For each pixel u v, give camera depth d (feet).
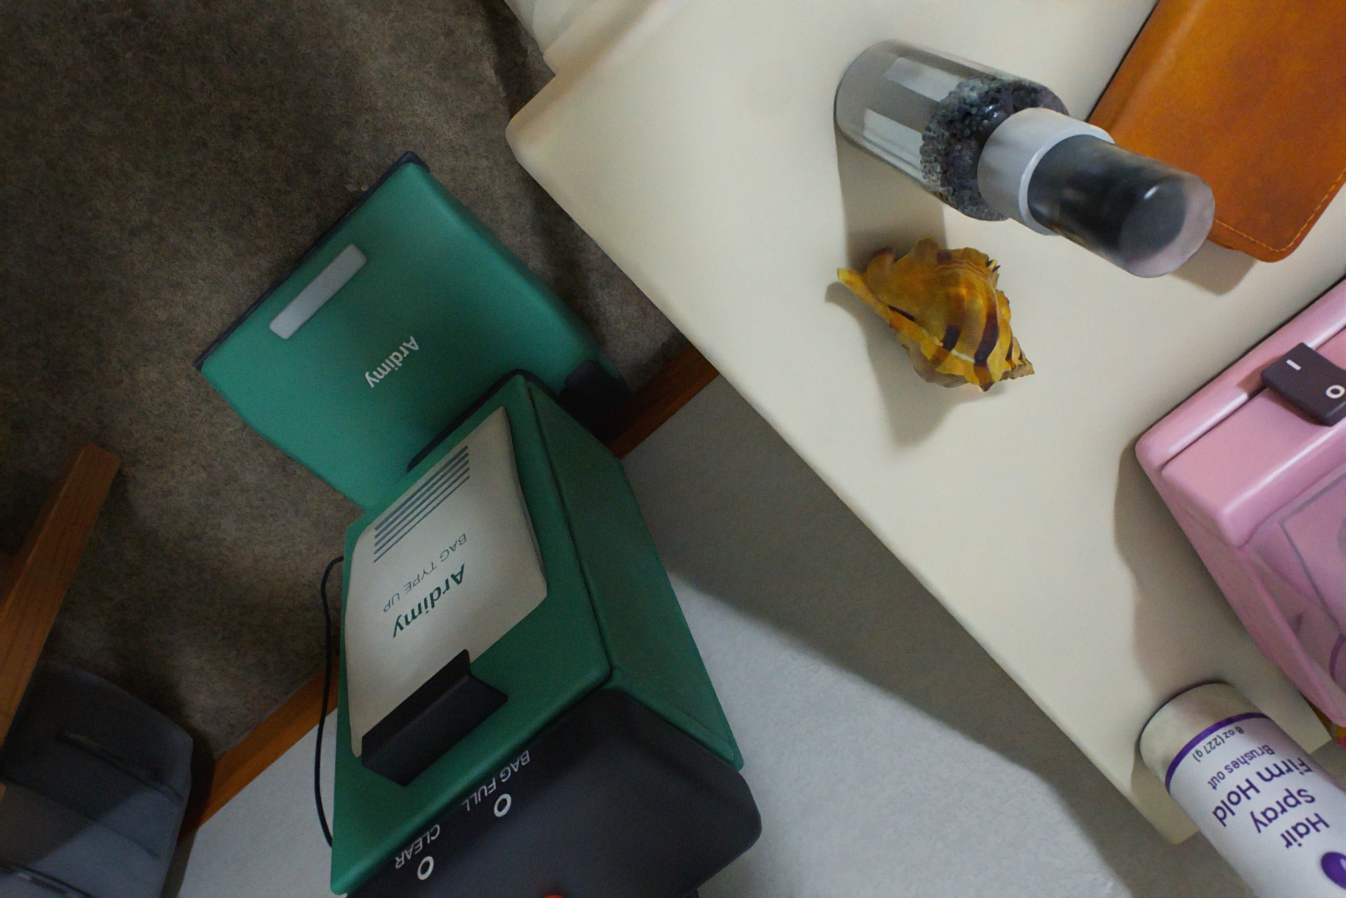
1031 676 1.296
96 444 3.320
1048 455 1.092
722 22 0.758
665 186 0.814
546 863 1.725
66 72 2.743
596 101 0.764
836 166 0.845
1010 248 0.936
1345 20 0.822
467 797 1.808
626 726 1.681
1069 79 0.860
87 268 3.024
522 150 0.772
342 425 3.220
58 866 3.160
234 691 4.009
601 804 1.681
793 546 2.757
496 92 3.070
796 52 0.785
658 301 0.872
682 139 0.797
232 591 3.760
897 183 0.869
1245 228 0.910
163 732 3.693
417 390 3.218
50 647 3.679
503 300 3.136
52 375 3.164
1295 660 1.156
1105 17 0.838
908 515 1.084
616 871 1.789
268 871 3.488
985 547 1.143
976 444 1.055
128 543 3.541
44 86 2.747
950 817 1.989
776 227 0.860
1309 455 0.948
